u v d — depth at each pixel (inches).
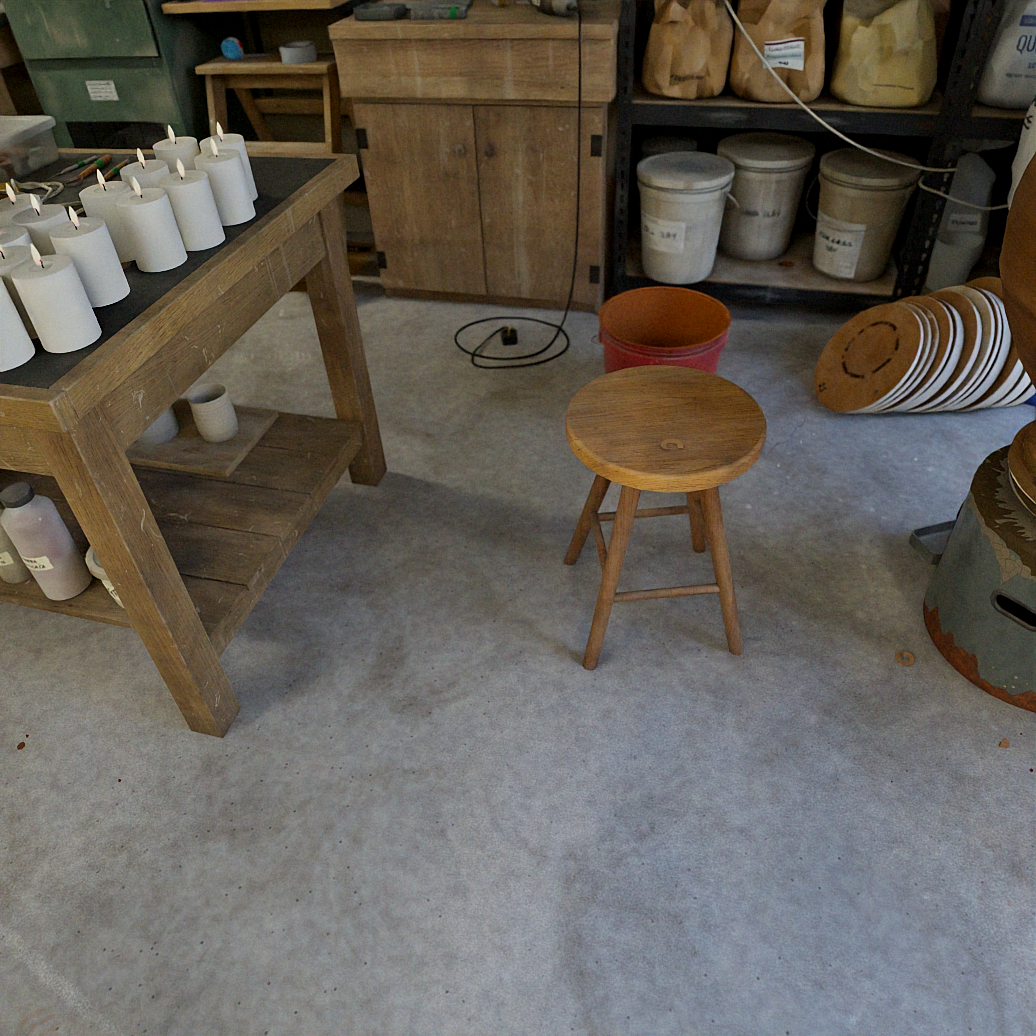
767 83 83.71
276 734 58.68
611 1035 43.08
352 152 120.77
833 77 83.25
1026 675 54.16
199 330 49.96
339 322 67.97
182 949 47.49
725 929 46.94
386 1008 44.64
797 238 107.39
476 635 64.84
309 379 95.63
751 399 55.24
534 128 90.01
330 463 69.85
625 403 55.59
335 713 59.84
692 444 51.74
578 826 52.28
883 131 83.38
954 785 52.92
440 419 87.96
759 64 83.20
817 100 85.64
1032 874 48.18
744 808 52.60
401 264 105.76
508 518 75.25
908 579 66.99
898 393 79.20
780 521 73.11
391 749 57.31
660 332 88.16
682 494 76.60
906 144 98.79
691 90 86.23
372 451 77.38
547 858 50.77
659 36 84.02
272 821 53.53
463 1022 43.93
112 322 42.95
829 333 97.86
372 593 68.89
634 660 62.18
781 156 94.86
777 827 51.49
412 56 87.85
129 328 42.22
